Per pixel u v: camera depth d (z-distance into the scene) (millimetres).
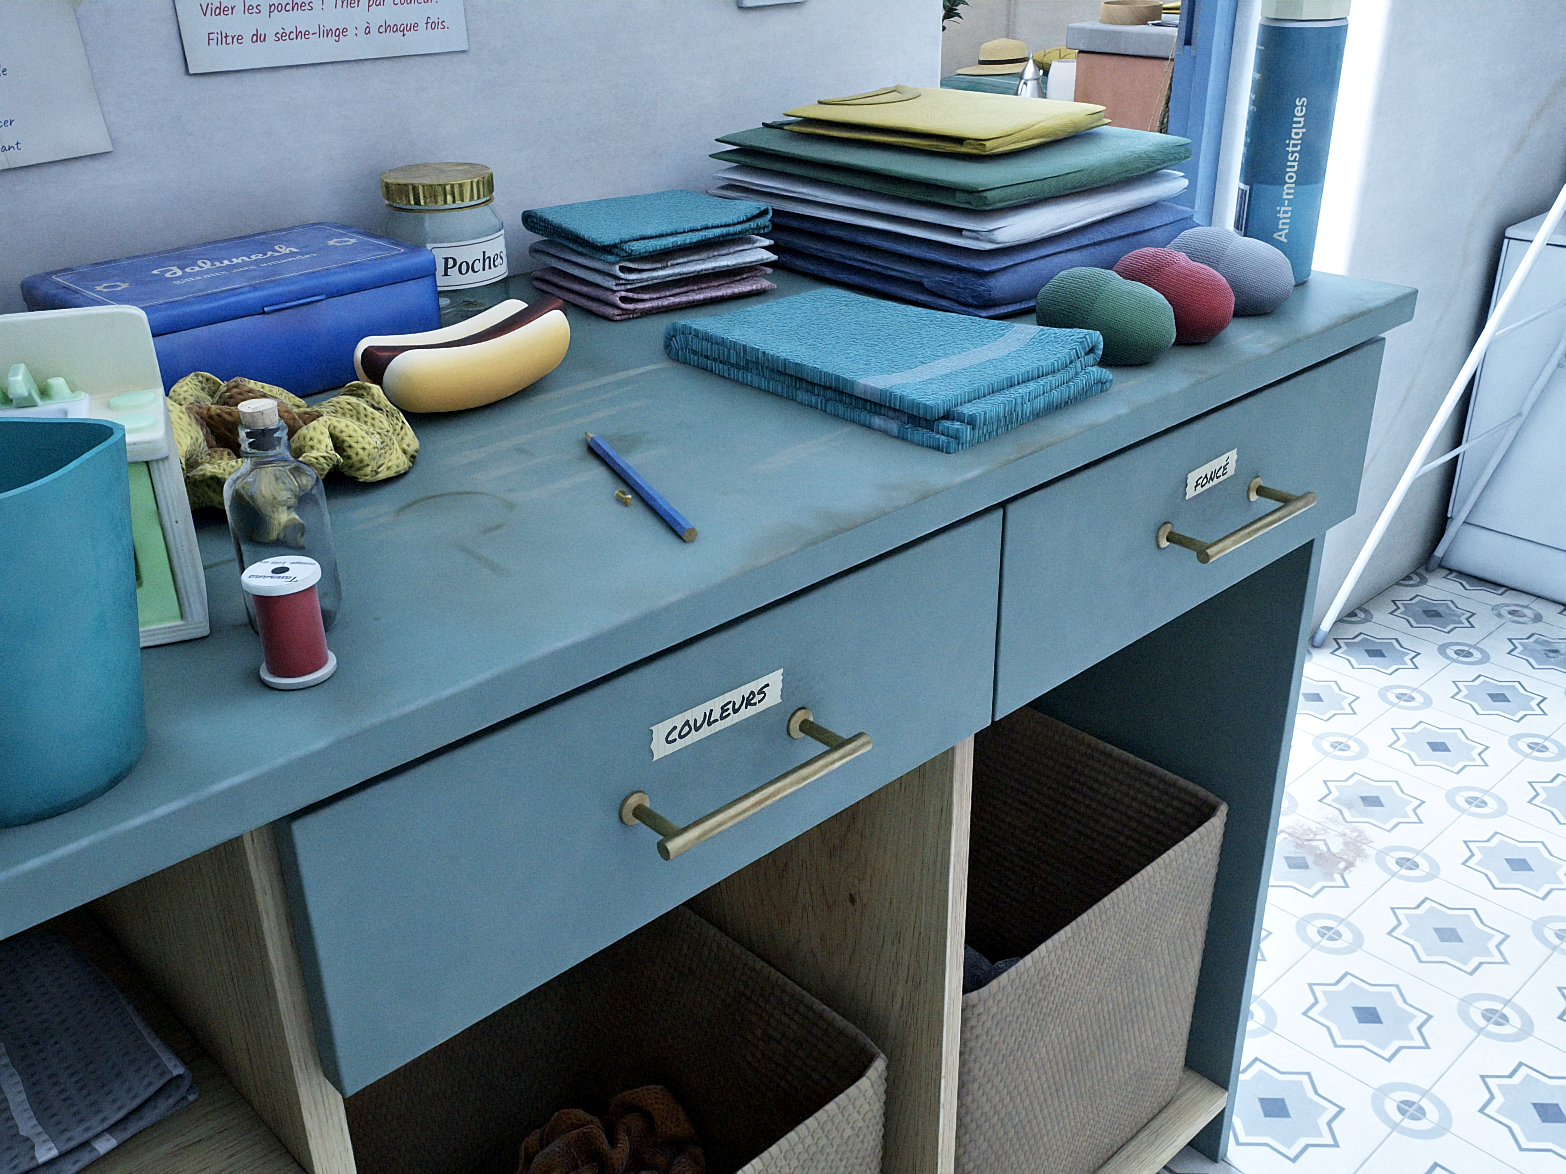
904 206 1078
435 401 860
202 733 573
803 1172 1008
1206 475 997
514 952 689
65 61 918
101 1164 694
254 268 921
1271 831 1334
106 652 524
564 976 1377
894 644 817
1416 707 2297
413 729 593
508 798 656
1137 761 1381
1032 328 935
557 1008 1387
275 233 1005
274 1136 706
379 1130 1287
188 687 605
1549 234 2005
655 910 749
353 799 599
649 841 730
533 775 662
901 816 995
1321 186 1089
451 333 910
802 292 1125
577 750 676
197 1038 762
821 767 738
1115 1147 1386
